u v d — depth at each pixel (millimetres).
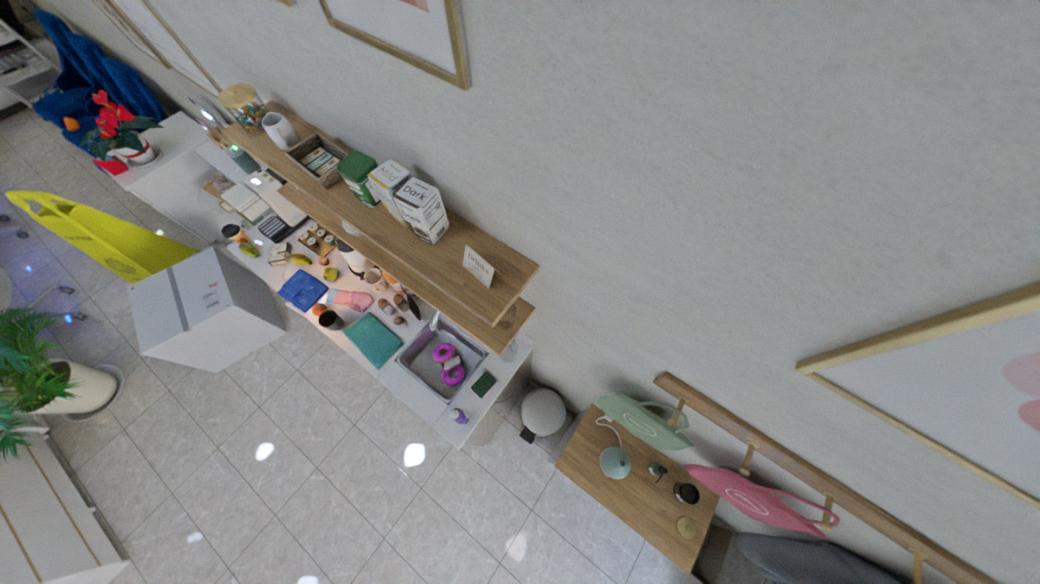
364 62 667
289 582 1828
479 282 841
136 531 1939
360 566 1855
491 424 1736
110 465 2093
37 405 1996
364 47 631
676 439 1021
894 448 565
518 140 564
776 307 494
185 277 2101
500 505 1975
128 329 2498
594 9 347
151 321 1970
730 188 401
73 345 2448
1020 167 251
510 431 2154
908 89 256
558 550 1877
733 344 621
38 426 2131
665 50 335
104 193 3104
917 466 564
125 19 1578
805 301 455
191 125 2436
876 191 316
